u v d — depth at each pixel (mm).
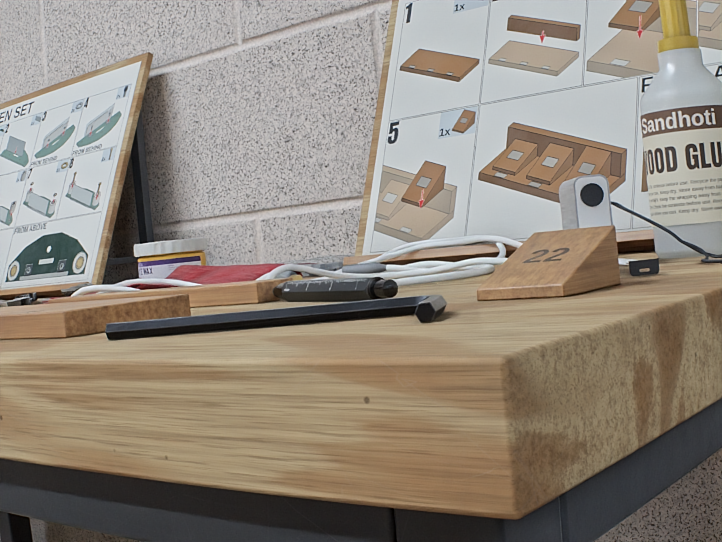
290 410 261
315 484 257
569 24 836
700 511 866
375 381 242
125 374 303
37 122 1367
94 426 316
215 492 343
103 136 1242
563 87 821
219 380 277
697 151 577
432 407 232
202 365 280
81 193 1235
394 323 335
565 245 408
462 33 910
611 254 405
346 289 484
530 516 285
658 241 604
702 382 317
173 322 381
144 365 297
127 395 303
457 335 274
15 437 348
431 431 233
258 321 374
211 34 1200
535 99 835
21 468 423
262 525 330
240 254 1199
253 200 1178
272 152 1152
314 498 259
